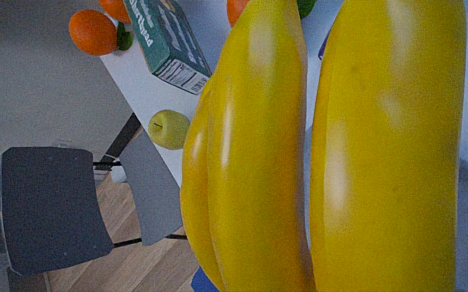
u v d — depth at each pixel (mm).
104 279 1839
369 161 67
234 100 79
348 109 70
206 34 547
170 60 442
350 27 73
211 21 543
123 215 1820
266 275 91
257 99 77
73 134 1623
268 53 77
